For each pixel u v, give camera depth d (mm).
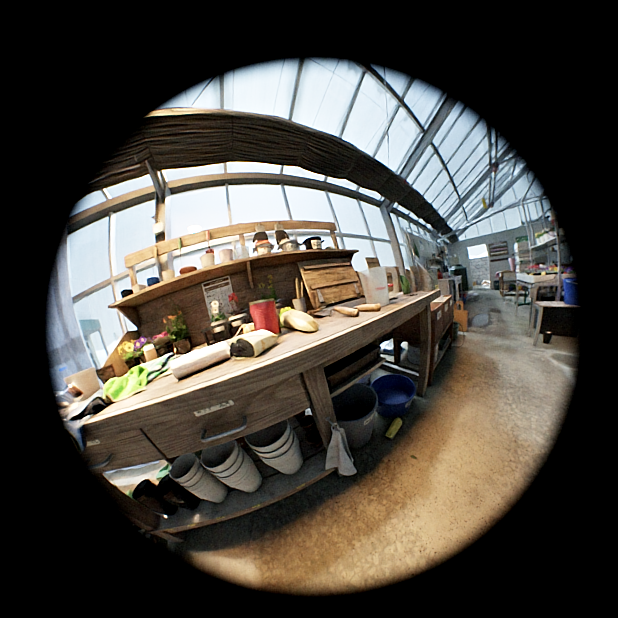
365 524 234
